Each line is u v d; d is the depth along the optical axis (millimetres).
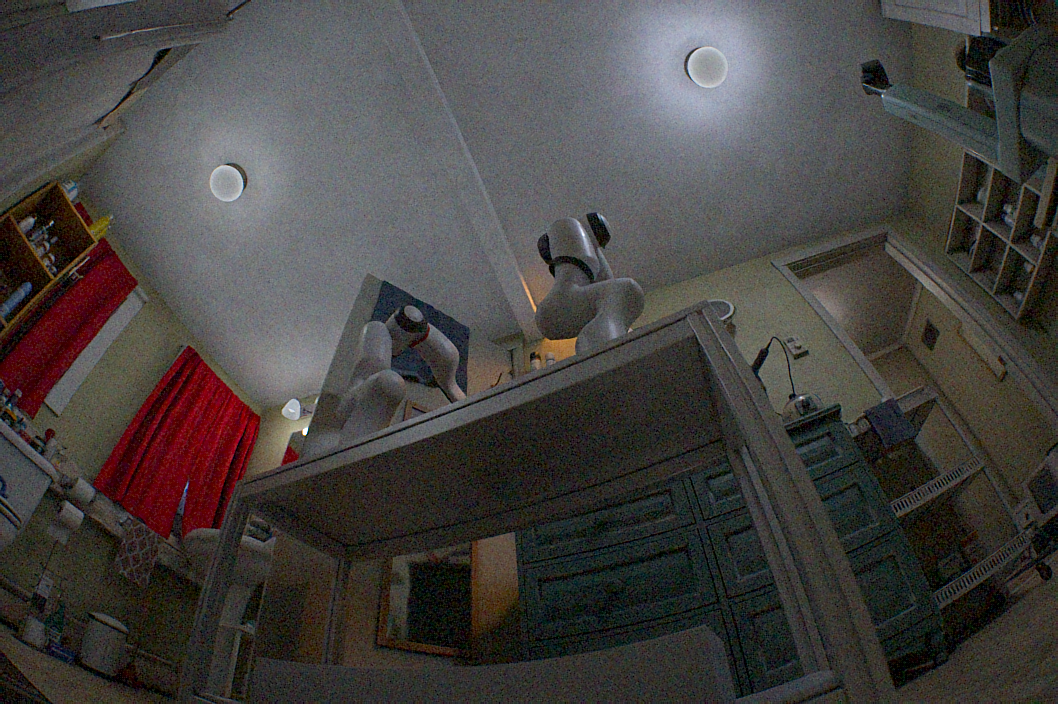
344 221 2087
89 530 1318
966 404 2133
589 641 875
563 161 1967
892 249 2043
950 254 1679
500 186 2033
